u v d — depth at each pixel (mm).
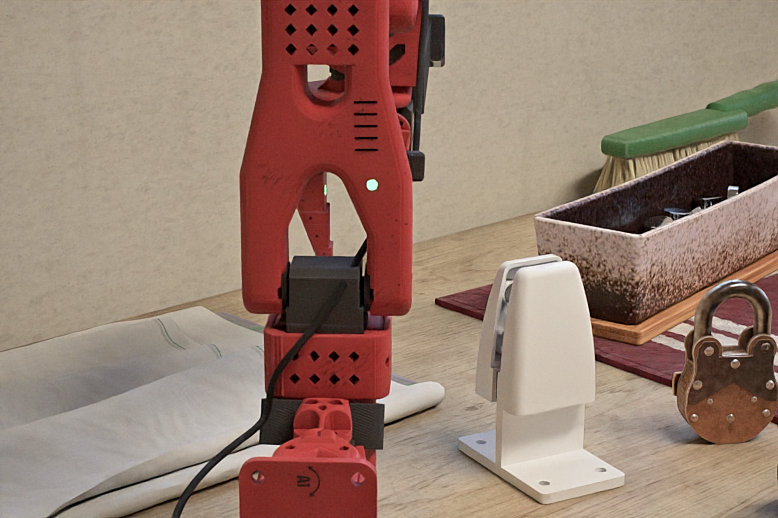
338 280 713
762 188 1169
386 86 691
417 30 844
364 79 689
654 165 1380
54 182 1071
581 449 899
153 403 919
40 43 1043
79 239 1092
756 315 909
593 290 1073
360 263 722
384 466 892
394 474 883
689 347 916
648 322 1071
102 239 1104
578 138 1404
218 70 1140
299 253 1222
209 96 1139
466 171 1322
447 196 1313
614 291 1064
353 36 685
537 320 855
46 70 1050
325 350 718
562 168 1398
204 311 1109
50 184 1069
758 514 837
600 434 934
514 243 1288
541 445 886
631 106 1442
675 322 1091
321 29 685
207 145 1146
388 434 933
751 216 1168
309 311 717
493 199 1349
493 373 873
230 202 1170
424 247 1278
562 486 854
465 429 940
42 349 1010
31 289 1075
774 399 917
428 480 875
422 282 1195
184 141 1133
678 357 1038
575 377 870
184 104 1126
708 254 1127
